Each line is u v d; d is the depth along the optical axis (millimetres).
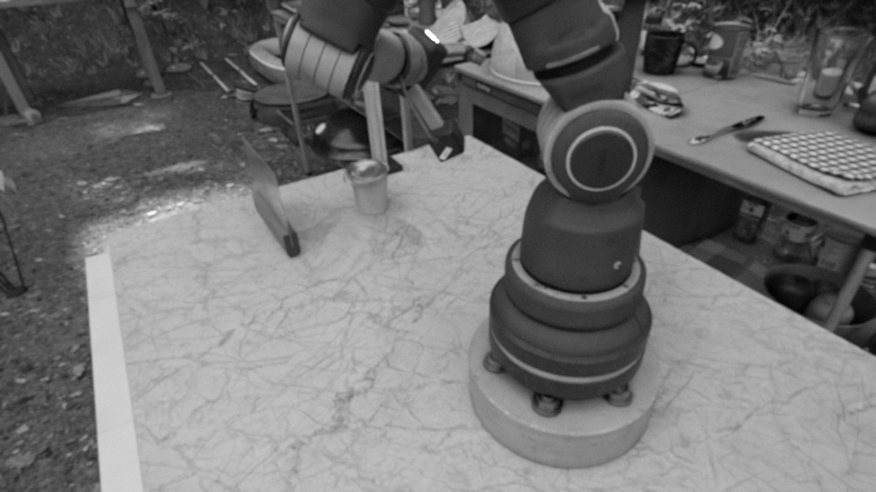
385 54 390
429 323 571
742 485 406
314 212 784
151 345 554
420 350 537
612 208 342
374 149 870
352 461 432
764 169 814
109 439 461
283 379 509
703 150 880
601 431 397
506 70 1244
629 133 308
